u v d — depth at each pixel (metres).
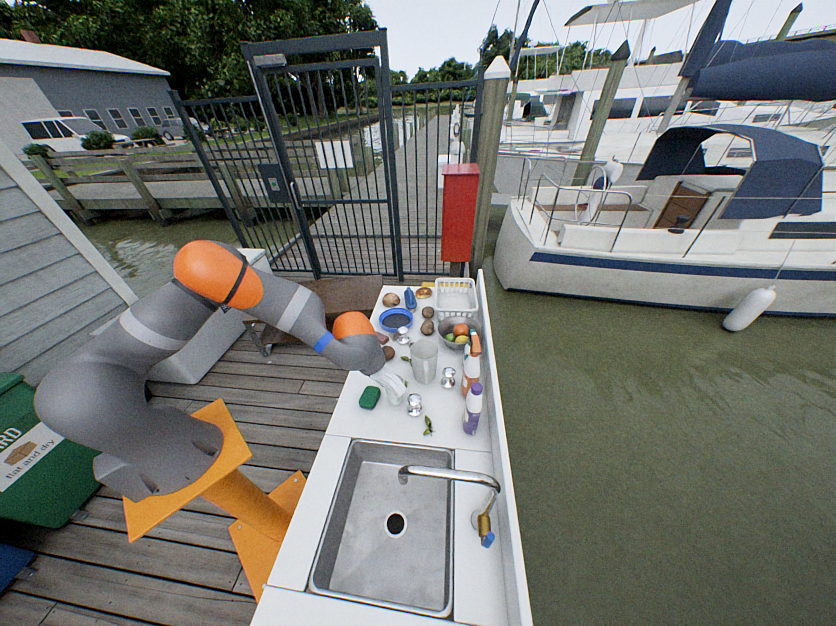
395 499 0.931
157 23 34.576
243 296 0.616
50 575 1.397
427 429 0.929
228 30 22.177
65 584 1.366
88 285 2.056
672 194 4.251
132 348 0.603
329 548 0.763
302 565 0.684
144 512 0.770
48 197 1.818
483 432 0.930
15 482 1.341
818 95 3.105
